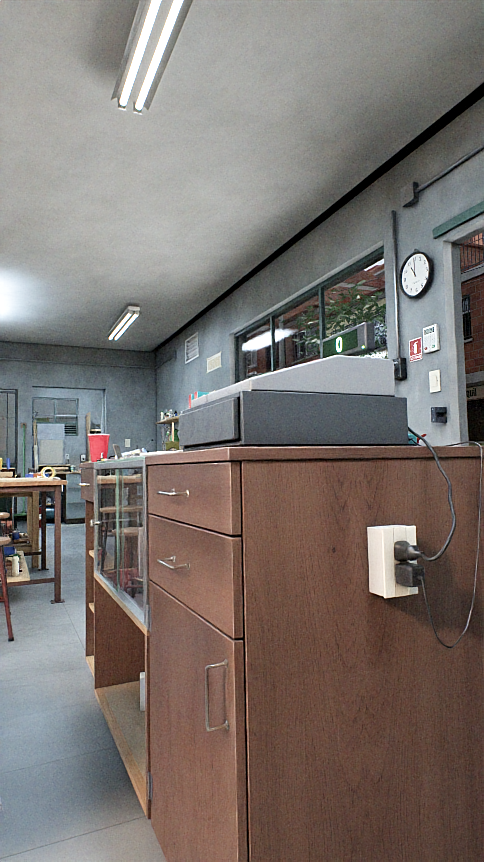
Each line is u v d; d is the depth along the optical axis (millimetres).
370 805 921
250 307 5110
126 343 7650
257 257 4609
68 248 4340
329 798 889
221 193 3520
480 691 1042
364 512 957
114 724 1742
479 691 1040
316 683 894
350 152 3089
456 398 2845
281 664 869
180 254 4509
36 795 1533
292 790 862
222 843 875
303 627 891
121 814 1440
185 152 3055
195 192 3501
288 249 4438
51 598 3902
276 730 858
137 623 1404
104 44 2268
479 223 2682
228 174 3294
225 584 873
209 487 944
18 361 7422
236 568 852
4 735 1886
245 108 2691
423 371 3002
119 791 1544
